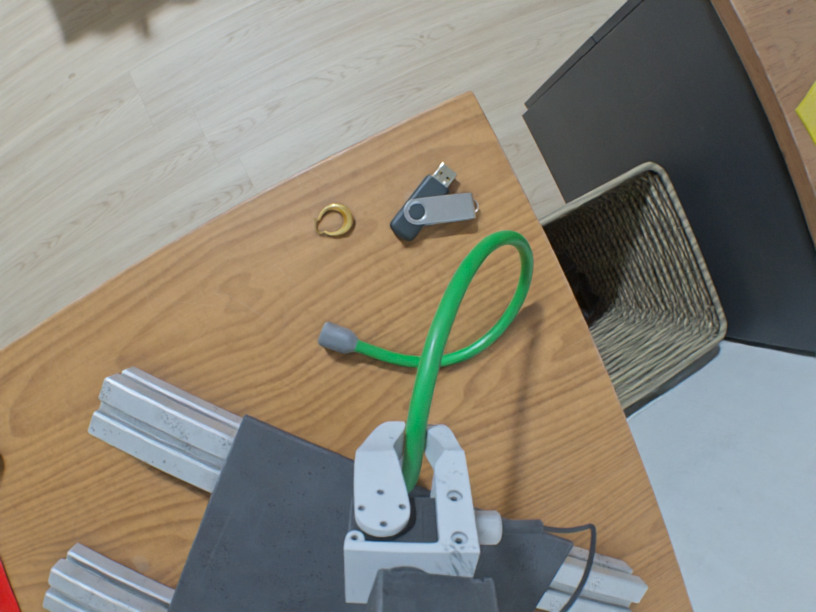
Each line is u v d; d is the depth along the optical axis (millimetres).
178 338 307
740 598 369
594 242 1028
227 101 1124
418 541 133
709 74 577
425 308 321
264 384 315
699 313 808
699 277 766
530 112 1142
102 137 1098
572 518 345
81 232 1111
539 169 1212
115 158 1106
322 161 308
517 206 322
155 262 302
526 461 337
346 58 1143
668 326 893
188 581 274
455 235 320
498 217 321
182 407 282
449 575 127
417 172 314
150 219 1128
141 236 1129
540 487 340
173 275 304
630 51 704
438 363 180
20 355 296
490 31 1171
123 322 303
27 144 1075
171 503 315
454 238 320
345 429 322
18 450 301
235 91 1124
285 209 308
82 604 280
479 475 334
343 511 279
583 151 1013
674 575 361
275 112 1138
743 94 540
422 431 180
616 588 310
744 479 511
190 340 308
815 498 415
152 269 302
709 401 707
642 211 826
